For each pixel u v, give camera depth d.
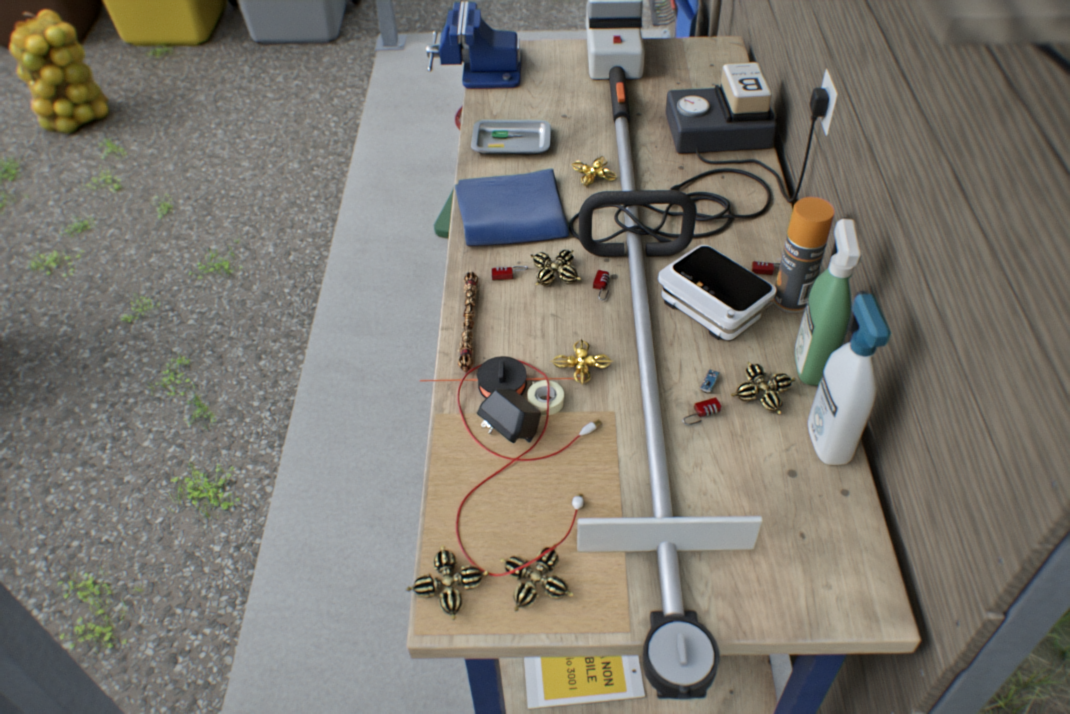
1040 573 0.945
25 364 2.623
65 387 2.562
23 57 3.176
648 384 1.399
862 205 1.397
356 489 2.315
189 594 2.127
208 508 2.286
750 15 2.159
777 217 1.705
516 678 1.729
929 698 1.192
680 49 2.121
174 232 3.014
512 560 1.191
